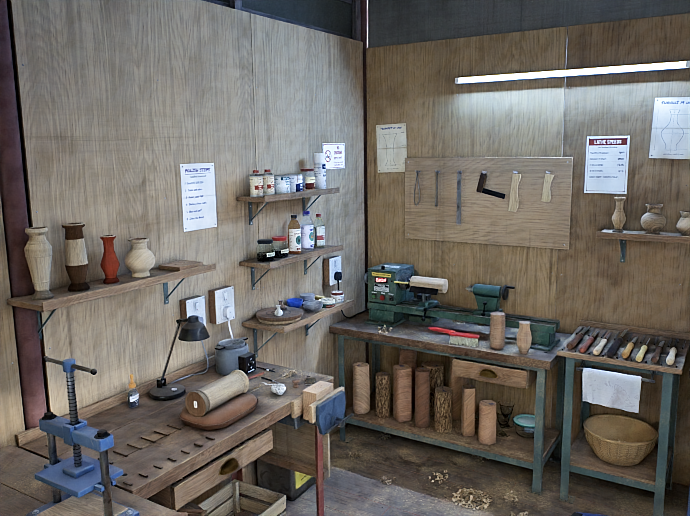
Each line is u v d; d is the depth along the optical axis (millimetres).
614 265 3409
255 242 3262
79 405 2448
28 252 2109
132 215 2592
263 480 3358
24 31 2152
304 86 3513
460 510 3185
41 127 2230
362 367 3880
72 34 2303
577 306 3544
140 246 2480
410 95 3883
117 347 2579
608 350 3011
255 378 2852
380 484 3439
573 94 3389
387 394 3848
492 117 3637
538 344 3363
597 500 3254
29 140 2196
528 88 3507
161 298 2757
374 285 3831
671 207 3223
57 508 1757
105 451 1641
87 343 2457
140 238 2530
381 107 3999
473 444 3503
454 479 3479
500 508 3195
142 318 2677
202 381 2825
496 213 3692
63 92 2291
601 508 3182
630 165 3294
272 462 3091
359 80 3997
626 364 2951
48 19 2221
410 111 3899
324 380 2816
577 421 3640
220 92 2964
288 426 3050
